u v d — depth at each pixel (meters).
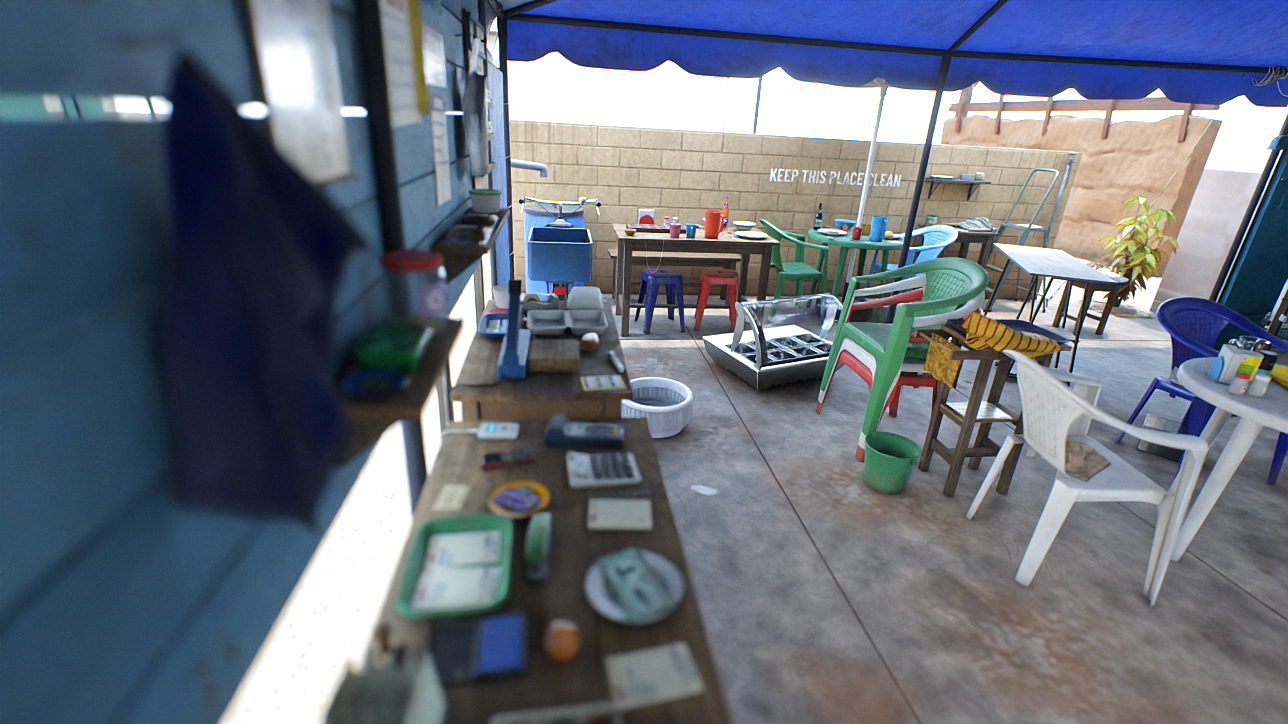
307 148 0.798
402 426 1.321
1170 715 1.710
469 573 1.027
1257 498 2.817
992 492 2.736
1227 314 3.072
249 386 0.556
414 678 0.736
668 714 0.810
